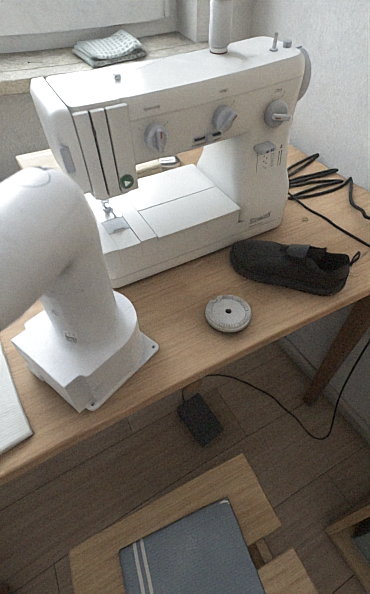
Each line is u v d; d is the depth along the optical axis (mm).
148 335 533
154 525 627
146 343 517
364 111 755
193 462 1112
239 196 599
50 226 283
